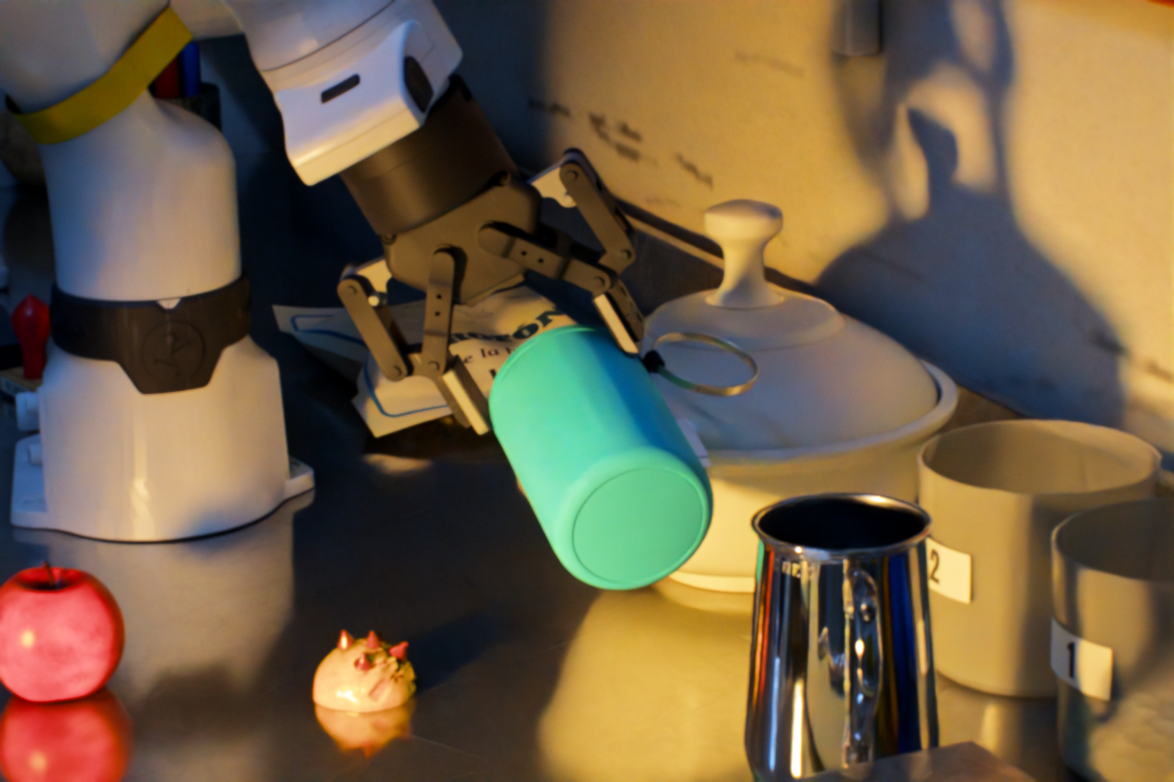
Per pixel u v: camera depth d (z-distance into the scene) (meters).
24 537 1.820
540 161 2.394
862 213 1.942
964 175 1.822
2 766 1.495
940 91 1.833
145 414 1.799
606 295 1.527
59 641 1.550
